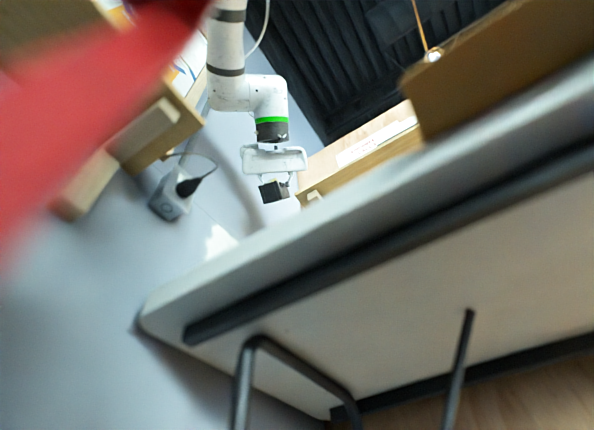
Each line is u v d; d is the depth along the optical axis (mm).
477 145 323
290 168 974
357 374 653
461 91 332
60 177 80
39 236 440
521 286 489
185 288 451
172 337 516
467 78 324
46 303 410
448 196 364
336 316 508
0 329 360
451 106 341
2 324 364
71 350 410
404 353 607
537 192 330
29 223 76
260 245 417
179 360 544
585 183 365
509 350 628
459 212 350
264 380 642
